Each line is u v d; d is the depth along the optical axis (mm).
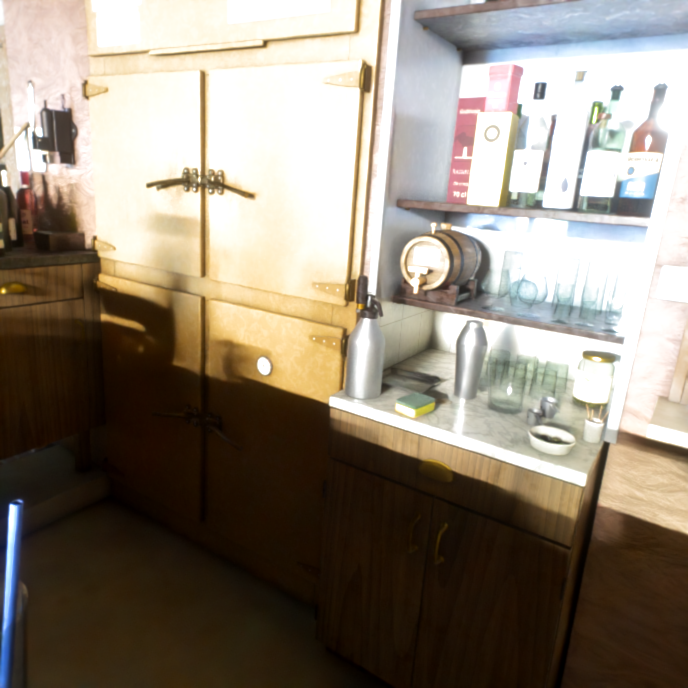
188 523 2306
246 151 1744
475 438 1326
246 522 2069
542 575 1291
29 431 2227
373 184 1579
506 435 1355
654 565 1358
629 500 1361
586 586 1459
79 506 2476
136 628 1863
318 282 1686
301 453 1854
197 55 1814
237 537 2112
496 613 1375
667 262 1225
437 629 1481
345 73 1503
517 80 1459
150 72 1944
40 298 2155
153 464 2320
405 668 1566
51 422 2297
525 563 1308
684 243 1202
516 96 1473
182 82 1836
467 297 1732
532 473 1258
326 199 1615
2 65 2521
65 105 2272
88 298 2322
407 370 1792
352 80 1495
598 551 1425
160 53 1869
